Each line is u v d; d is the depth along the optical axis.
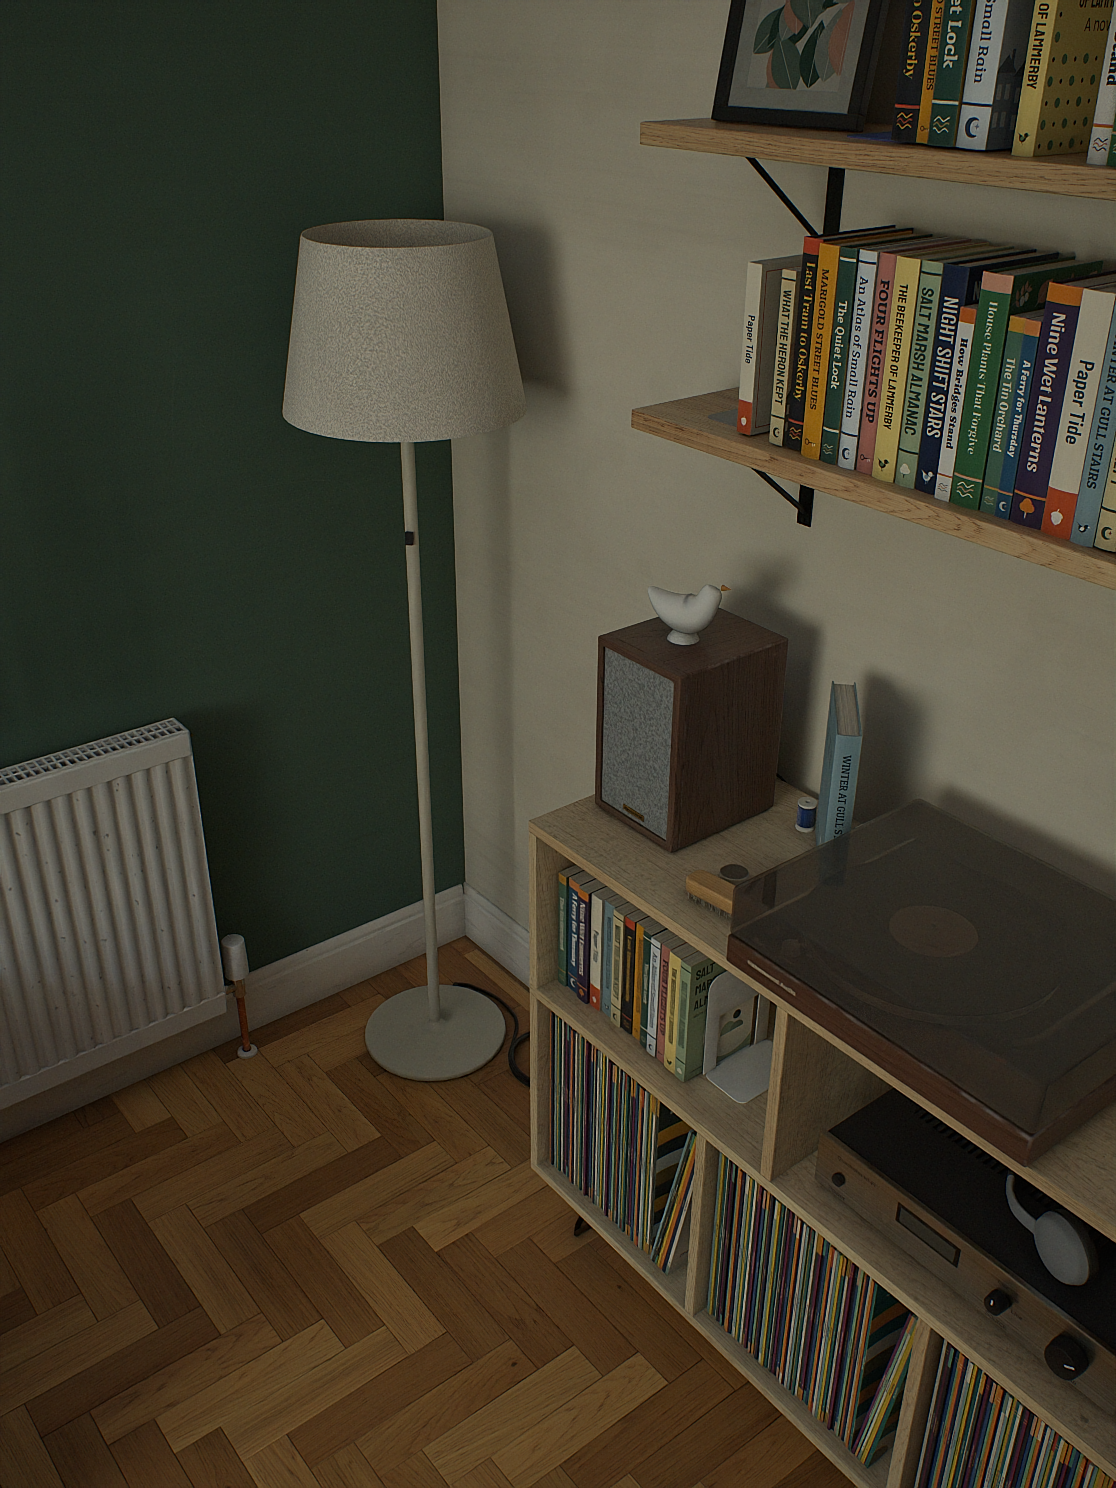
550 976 2.081
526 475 2.378
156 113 1.994
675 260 1.944
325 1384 2.053
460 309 1.964
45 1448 1.960
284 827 2.629
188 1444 1.967
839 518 1.842
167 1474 1.926
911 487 1.495
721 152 1.531
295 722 2.553
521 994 2.859
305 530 2.412
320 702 2.571
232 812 2.541
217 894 2.590
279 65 2.079
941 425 1.441
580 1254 2.269
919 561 1.756
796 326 1.559
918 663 1.807
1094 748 1.631
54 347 2.028
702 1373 2.074
